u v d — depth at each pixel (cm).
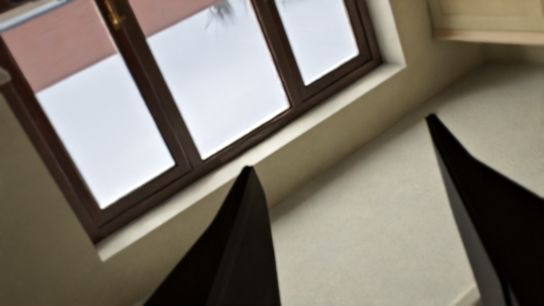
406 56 294.0
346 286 205.3
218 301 12.8
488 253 10.6
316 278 214.6
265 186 264.1
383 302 192.4
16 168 206.1
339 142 282.0
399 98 297.2
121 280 235.9
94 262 228.3
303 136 269.8
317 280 213.5
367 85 290.9
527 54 301.7
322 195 263.1
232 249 14.2
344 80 296.4
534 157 232.7
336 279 210.3
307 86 287.8
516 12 255.2
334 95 294.4
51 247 218.2
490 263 10.4
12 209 208.2
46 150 225.8
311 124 273.7
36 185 210.9
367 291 199.4
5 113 200.7
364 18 295.3
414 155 265.5
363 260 214.3
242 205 15.5
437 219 220.0
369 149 284.8
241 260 14.5
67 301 225.7
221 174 260.7
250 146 274.5
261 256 15.9
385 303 191.6
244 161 264.1
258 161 259.5
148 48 239.2
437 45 304.0
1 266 210.1
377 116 291.6
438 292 187.8
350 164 278.5
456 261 197.1
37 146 223.8
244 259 14.7
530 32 253.5
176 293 12.8
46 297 221.0
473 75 315.9
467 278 188.7
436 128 15.1
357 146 288.6
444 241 208.0
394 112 297.2
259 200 17.0
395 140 283.6
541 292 9.4
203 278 12.9
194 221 248.3
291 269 224.4
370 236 225.2
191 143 258.0
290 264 227.3
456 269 193.9
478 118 274.4
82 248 224.7
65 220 219.0
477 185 12.4
